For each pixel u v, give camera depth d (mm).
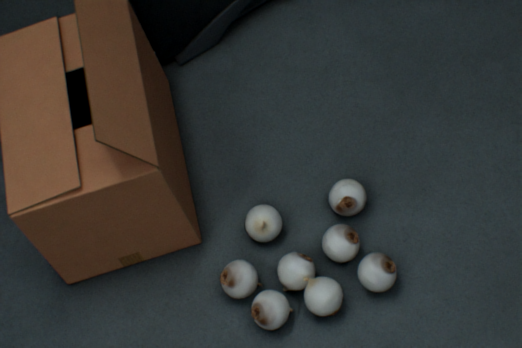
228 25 2548
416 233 2181
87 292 2288
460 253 2135
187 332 2183
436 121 2310
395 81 2390
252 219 2202
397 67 2409
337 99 2401
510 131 2255
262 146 2381
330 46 2484
